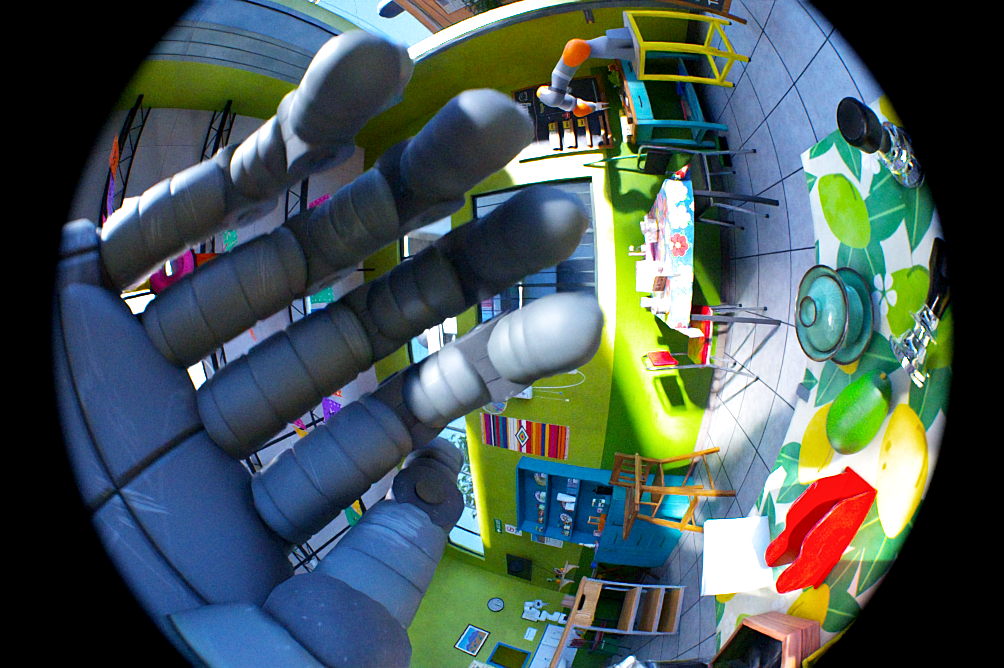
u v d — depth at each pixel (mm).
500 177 2288
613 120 1726
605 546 2138
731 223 1421
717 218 1575
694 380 1921
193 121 694
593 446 2448
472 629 2492
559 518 2792
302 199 2118
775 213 851
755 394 1167
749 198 882
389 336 52
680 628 859
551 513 2824
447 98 2175
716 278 1691
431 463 58
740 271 1426
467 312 2742
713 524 248
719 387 1790
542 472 2528
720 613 178
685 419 2005
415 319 50
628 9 773
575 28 1120
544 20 1066
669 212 1087
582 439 2485
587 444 2472
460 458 70
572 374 2403
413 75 1685
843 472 88
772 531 178
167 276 553
